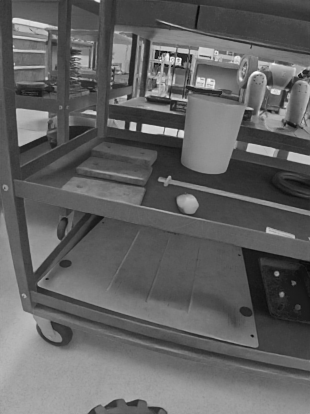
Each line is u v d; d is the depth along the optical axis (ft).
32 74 10.897
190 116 2.072
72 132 5.169
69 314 2.020
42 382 1.941
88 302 2.020
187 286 2.293
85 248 2.579
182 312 2.040
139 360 2.226
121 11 2.482
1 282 2.773
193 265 2.543
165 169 2.166
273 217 1.667
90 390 1.945
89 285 2.174
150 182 1.911
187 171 2.185
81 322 1.972
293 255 1.320
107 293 2.124
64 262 2.386
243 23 2.307
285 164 2.564
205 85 20.477
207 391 2.033
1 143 1.394
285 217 1.686
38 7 2.560
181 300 2.147
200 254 2.702
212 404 1.942
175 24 2.440
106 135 2.845
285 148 2.701
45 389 1.898
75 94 3.247
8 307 2.511
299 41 2.263
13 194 1.536
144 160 2.115
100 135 2.783
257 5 1.828
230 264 2.611
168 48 20.665
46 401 1.821
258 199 1.844
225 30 2.370
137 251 2.634
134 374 2.108
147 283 2.274
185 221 1.372
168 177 1.962
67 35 2.384
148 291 2.195
